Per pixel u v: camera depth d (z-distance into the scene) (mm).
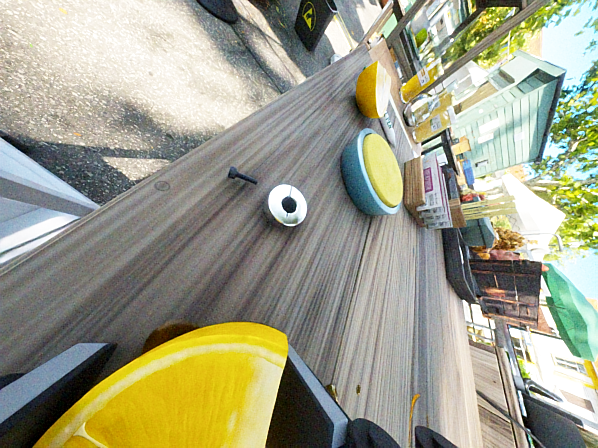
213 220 58
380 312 124
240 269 61
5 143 348
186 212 53
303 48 1569
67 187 391
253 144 75
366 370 100
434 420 156
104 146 571
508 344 993
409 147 308
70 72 549
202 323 50
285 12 1474
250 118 76
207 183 58
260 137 78
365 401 94
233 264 59
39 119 491
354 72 181
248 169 70
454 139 2461
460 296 370
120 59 642
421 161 232
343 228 111
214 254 56
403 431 116
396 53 658
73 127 532
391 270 152
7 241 324
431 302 220
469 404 260
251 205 68
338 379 83
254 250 66
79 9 591
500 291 1406
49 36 533
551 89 3338
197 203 55
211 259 55
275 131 85
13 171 342
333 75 144
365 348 103
